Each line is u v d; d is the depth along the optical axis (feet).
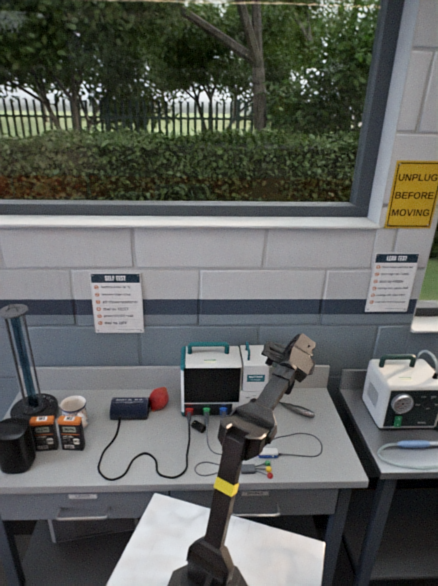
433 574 5.152
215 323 5.197
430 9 3.910
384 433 4.806
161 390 5.069
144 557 3.474
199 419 4.970
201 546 2.937
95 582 5.006
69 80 29.769
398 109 4.279
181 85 36.784
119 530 5.540
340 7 19.501
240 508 4.381
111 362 5.387
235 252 4.829
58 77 23.043
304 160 17.940
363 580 5.133
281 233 4.754
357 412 5.124
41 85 25.138
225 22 27.685
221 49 29.851
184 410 4.930
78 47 22.159
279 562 3.454
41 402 4.849
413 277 5.008
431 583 6.087
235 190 18.298
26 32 20.295
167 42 30.445
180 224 4.623
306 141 17.591
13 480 4.141
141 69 28.256
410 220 4.724
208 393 4.838
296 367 3.372
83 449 4.497
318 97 23.469
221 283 4.979
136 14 22.678
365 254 4.893
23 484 4.100
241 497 4.314
